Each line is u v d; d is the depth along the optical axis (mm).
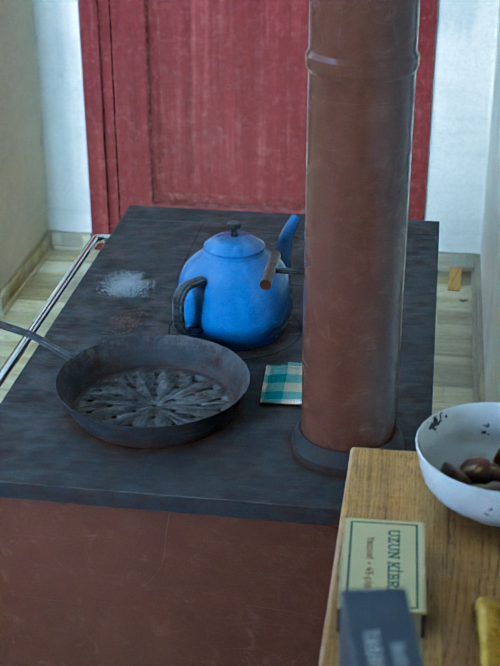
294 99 3965
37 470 1574
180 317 1800
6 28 3742
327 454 1559
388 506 1115
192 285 1799
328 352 1505
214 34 3911
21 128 3937
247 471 1572
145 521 1565
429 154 3974
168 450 1616
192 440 1625
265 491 1532
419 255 2182
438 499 1082
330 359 1507
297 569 1564
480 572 1030
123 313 1977
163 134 4079
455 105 3895
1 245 3821
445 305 3881
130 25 3932
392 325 1501
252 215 2353
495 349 2944
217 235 1867
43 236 4234
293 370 1799
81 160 4157
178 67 3974
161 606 1621
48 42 3998
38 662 1693
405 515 1102
